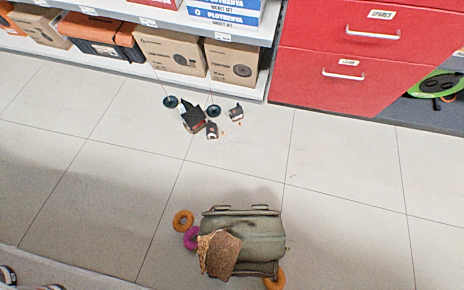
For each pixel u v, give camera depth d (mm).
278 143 1155
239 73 1068
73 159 1121
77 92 1317
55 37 1198
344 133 1181
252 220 606
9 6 1179
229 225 597
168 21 836
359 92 936
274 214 653
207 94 1313
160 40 1000
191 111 1039
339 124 1208
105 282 765
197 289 867
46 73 1384
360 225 970
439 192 1037
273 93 1080
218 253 542
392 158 1114
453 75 926
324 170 1084
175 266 902
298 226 966
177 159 1115
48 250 936
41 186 1060
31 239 956
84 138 1176
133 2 876
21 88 1330
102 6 868
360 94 946
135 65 1234
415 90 1052
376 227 967
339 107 1063
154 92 1319
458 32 628
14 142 1167
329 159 1111
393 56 744
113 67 1234
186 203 1013
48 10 1136
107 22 1127
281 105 1263
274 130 1193
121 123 1218
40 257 905
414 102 1130
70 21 1130
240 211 617
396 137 1168
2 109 1262
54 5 912
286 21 710
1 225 982
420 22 627
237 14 759
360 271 894
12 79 1362
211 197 1024
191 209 1000
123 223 979
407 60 747
